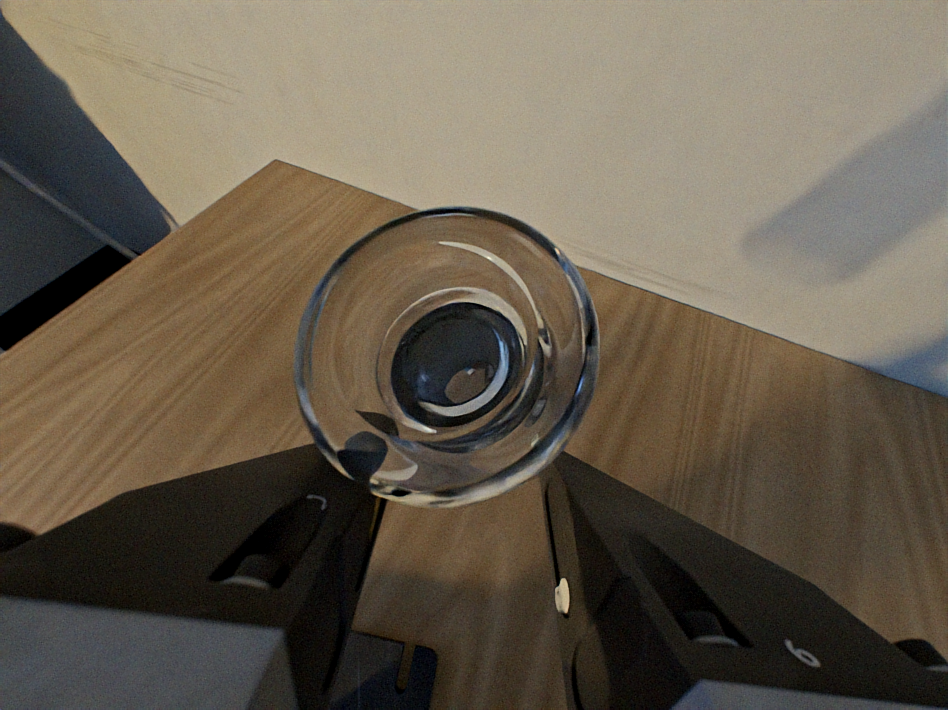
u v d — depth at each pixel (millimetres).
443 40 325
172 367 362
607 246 418
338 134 463
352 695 234
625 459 331
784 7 226
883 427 357
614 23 266
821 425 356
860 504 318
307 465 63
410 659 252
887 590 284
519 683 248
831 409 365
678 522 64
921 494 324
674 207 350
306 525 50
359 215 492
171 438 326
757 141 283
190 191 761
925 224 278
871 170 267
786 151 280
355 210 497
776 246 337
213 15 408
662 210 358
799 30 230
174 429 330
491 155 392
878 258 309
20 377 351
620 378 375
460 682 247
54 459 313
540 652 257
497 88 336
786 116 264
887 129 247
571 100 317
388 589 273
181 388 351
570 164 362
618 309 423
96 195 1028
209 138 589
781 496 319
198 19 420
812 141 269
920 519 313
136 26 470
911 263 301
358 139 455
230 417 338
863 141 257
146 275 423
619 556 51
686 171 321
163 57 492
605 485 76
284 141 517
